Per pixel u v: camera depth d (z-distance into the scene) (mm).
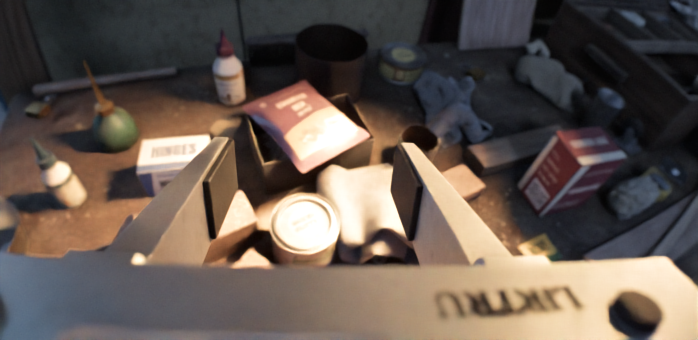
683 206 676
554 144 574
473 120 714
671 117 718
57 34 861
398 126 760
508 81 921
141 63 1012
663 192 665
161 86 774
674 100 704
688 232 630
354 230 513
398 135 741
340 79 720
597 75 888
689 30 1016
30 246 498
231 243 508
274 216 501
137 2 883
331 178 578
